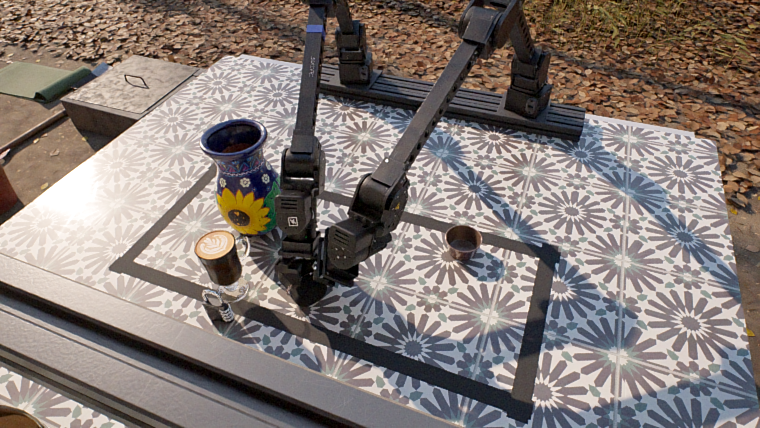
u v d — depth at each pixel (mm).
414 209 1155
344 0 1235
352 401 183
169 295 993
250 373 193
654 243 1055
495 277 1001
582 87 3089
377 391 832
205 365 197
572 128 1306
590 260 1026
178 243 1098
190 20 4078
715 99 3035
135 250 1086
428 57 3592
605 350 875
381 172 803
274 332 923
